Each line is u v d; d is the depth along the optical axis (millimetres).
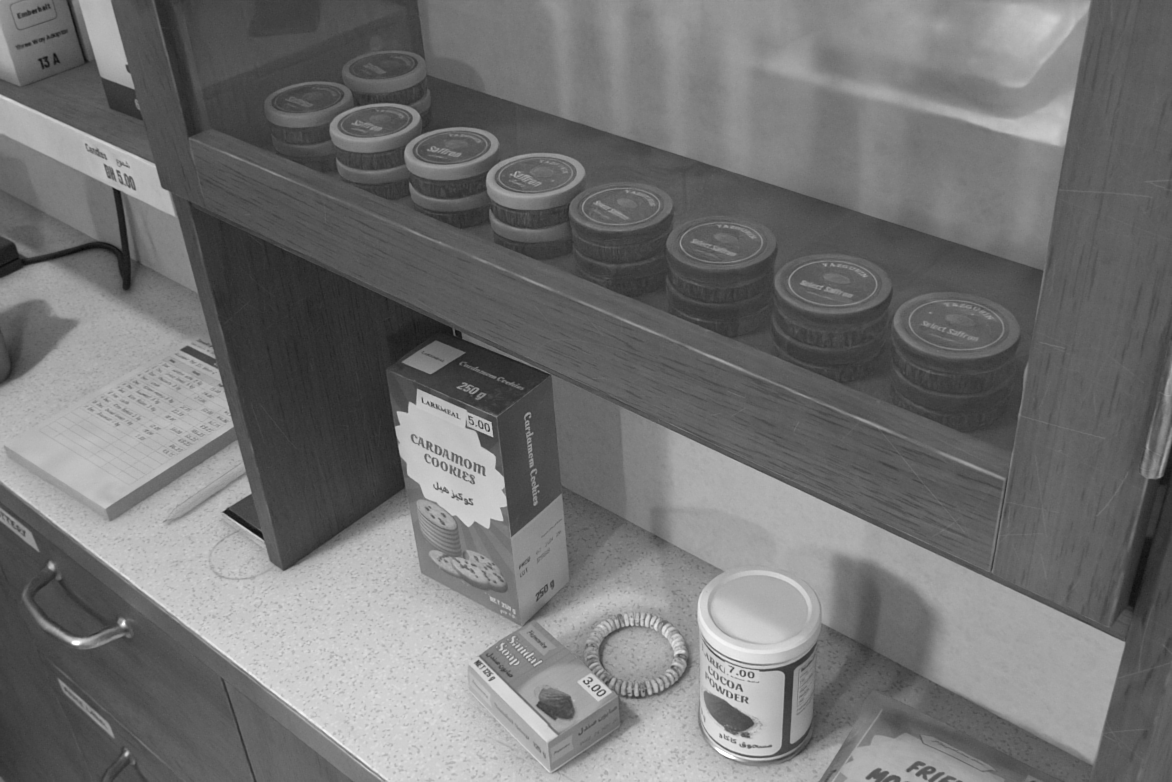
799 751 834
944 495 487
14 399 1203
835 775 776
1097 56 369
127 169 843
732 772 825
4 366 1216
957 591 821
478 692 874
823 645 908
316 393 955
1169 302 390
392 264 662
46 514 1067
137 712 1181
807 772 822
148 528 1046
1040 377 433
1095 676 779
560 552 947
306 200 687
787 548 912
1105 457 431
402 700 887
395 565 996
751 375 525
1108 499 438
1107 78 370
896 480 500
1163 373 396
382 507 1052
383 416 1019
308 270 908
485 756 845
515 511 880
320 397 960
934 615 846
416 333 1014
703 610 797
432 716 874
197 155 742
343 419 987
